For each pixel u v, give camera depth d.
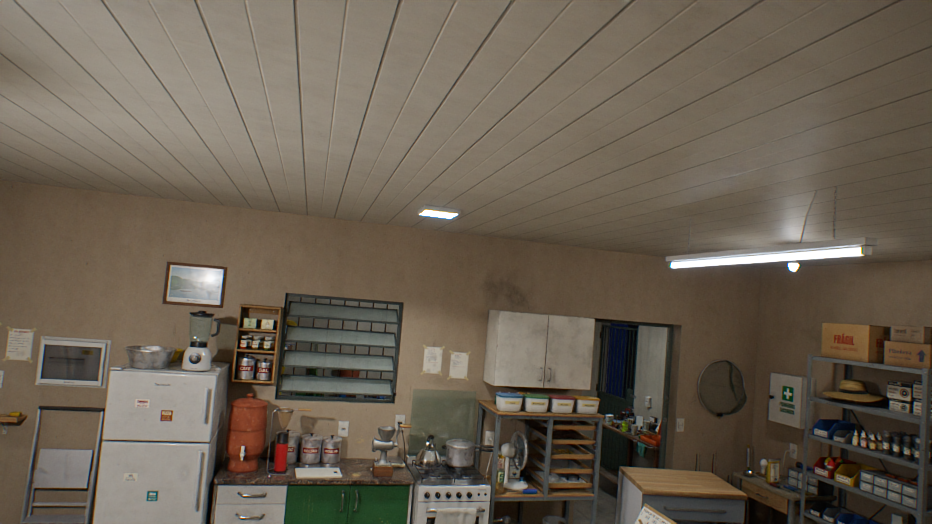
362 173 2.717
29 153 2.872
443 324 4.628
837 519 4.023
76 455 3.855
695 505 4.280
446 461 4.354
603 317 5.015
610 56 1.275
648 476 4.594
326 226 4.412
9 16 1.307
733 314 5.384
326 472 3.945
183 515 3.460
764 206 2.694
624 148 1.963
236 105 1.842
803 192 2.358
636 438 6.172
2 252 3.824
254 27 1.275
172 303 4.083
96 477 3.920
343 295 4.425
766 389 5.274
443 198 3.195
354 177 2.825
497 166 2.366
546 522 4.487
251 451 3.816
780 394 4.922
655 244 4.380
